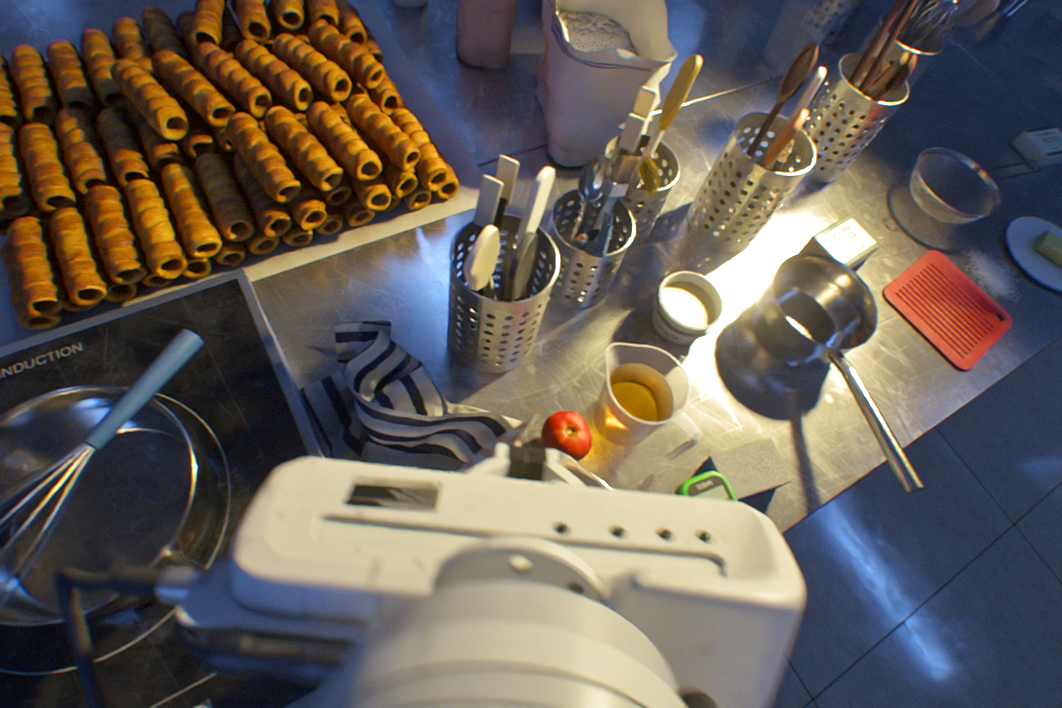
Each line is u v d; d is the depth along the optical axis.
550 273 0.696
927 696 1.501
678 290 0.842
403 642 0.125
